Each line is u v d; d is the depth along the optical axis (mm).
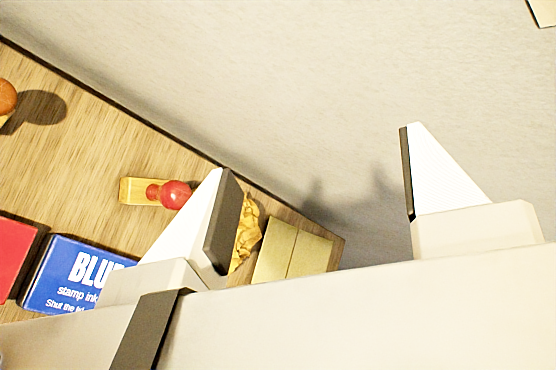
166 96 503
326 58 334
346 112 403
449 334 63
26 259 468
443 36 275
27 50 508
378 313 69
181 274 104
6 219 435
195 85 451
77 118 491
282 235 698
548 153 365
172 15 347
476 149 394
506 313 63
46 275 460
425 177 102
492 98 319
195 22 346
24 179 462
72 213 494
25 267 468
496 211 85
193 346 76
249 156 609
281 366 69
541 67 276
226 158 651
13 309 464
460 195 94
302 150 525
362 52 314
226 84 427
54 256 464
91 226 508
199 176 595
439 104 346
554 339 59
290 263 716
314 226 748
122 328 84
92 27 408
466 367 60
